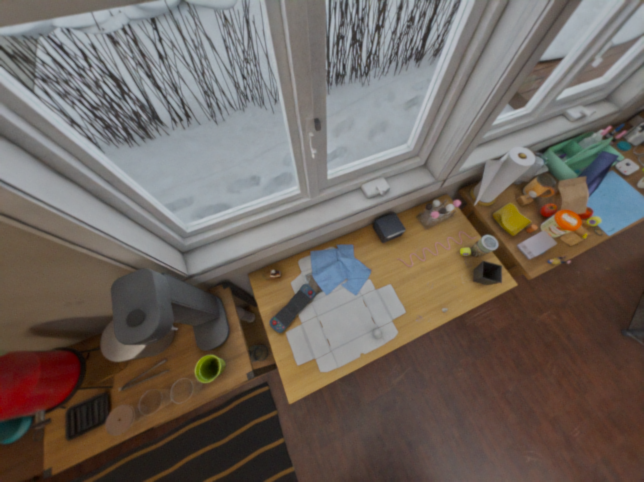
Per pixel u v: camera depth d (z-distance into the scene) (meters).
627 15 0.858
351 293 1.108
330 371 0.979
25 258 0.546
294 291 1.106
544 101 1.178
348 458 1.464
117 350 0.813
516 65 0.668
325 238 1.174
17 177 0.421
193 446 1.466
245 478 1.412
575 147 1.383
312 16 0.493
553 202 1.237
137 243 0.683
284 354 1.001
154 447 1.460
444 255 1.199
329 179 0.996
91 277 0.696
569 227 1.102
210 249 0.958
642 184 1.324
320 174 0.943
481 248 1.107
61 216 0.484
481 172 1.300
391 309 1.083
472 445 1.503
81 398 0.890
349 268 1.141
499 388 1.633
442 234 1.247
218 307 1.013
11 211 0.433
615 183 1.356
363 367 1.667
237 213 0.943
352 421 1.540
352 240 1.222
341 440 1.499
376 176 1.076
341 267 1.129
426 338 1.753
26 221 0.460
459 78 0.784
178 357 0.952
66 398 0.769
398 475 1.436
